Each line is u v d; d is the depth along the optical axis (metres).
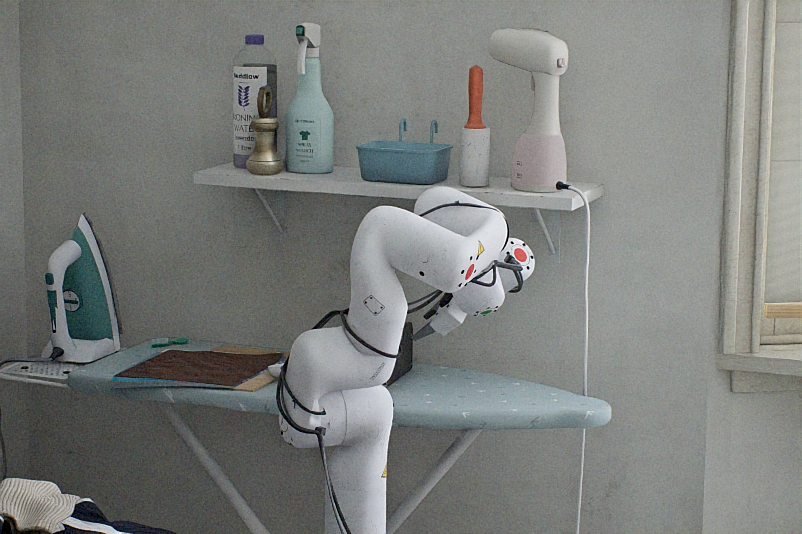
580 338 3.711
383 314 2.999
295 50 3.827
